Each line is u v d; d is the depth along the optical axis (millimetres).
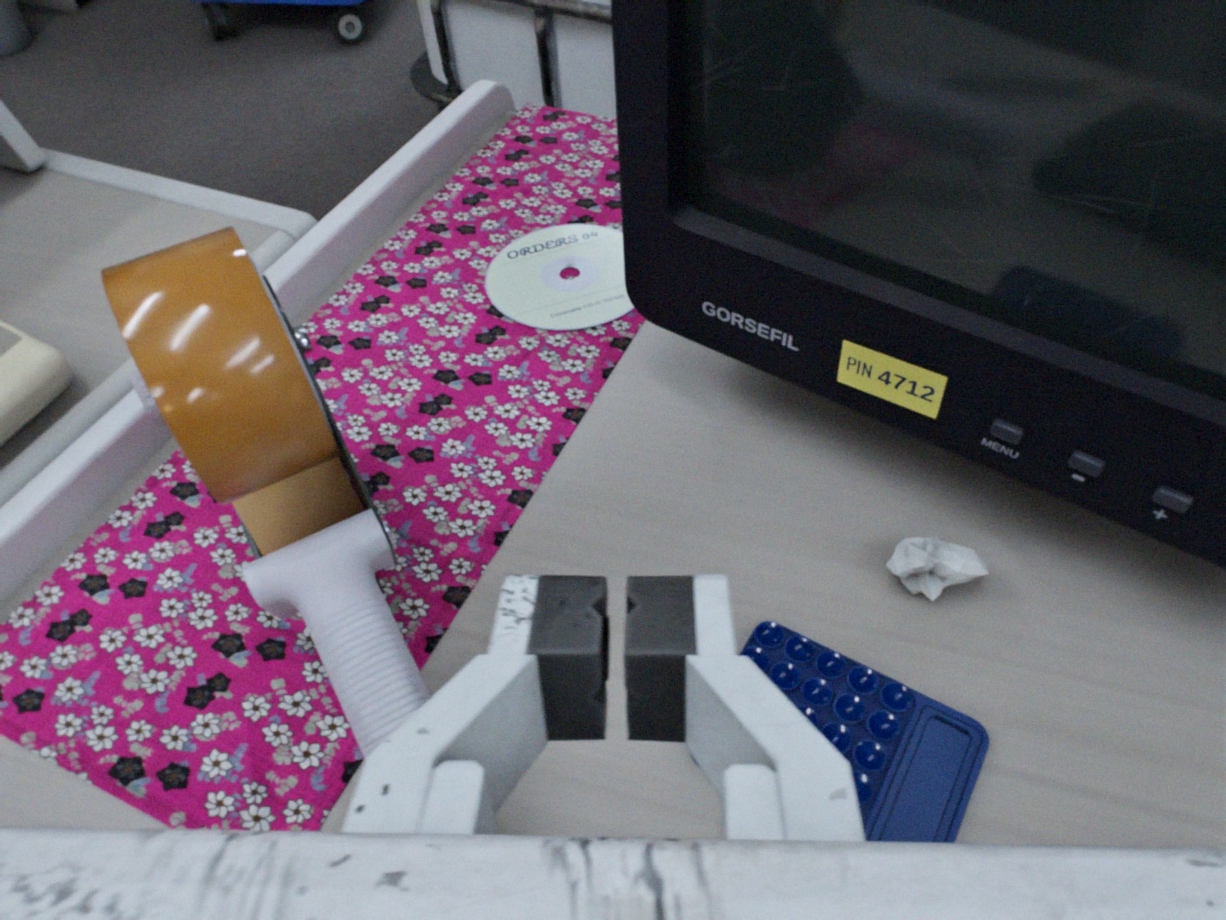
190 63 2510
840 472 483
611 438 508
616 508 474
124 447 498
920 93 321
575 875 77
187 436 309
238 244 323
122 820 377
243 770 388
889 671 404
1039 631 413
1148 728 380
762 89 362
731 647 110
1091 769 370
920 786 363
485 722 104
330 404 538
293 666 421
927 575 413
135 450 505
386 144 2149
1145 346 334
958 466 481
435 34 1558
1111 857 77
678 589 120
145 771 390
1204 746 374
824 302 399
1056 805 361
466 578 449
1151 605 419
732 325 445
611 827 365
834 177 368
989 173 325
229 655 427
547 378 543
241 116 2284
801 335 421
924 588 416
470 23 1493
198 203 643
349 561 353
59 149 2220
